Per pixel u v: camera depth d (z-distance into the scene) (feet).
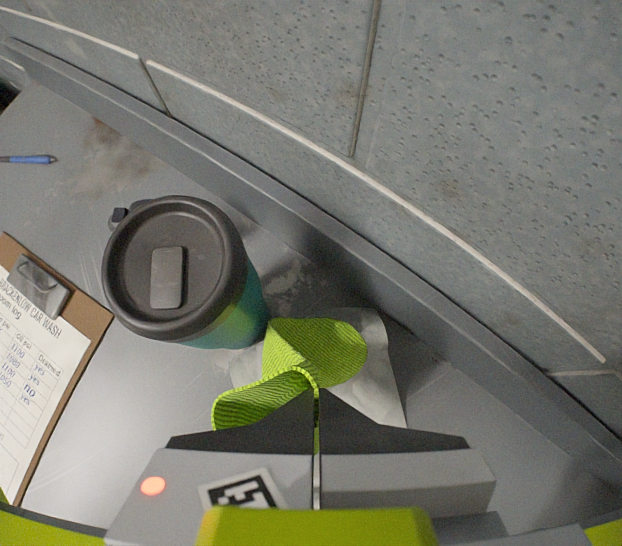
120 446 1.059
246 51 0.513
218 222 0.565
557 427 0.846
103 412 1.082
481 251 0.609
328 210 0.880
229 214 1.190
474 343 0.791
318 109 0.548
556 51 0.227
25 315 1.140
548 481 0.974
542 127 0.307
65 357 1.103
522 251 0.504
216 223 0.566
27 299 1.130
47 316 1.113
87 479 1.040
